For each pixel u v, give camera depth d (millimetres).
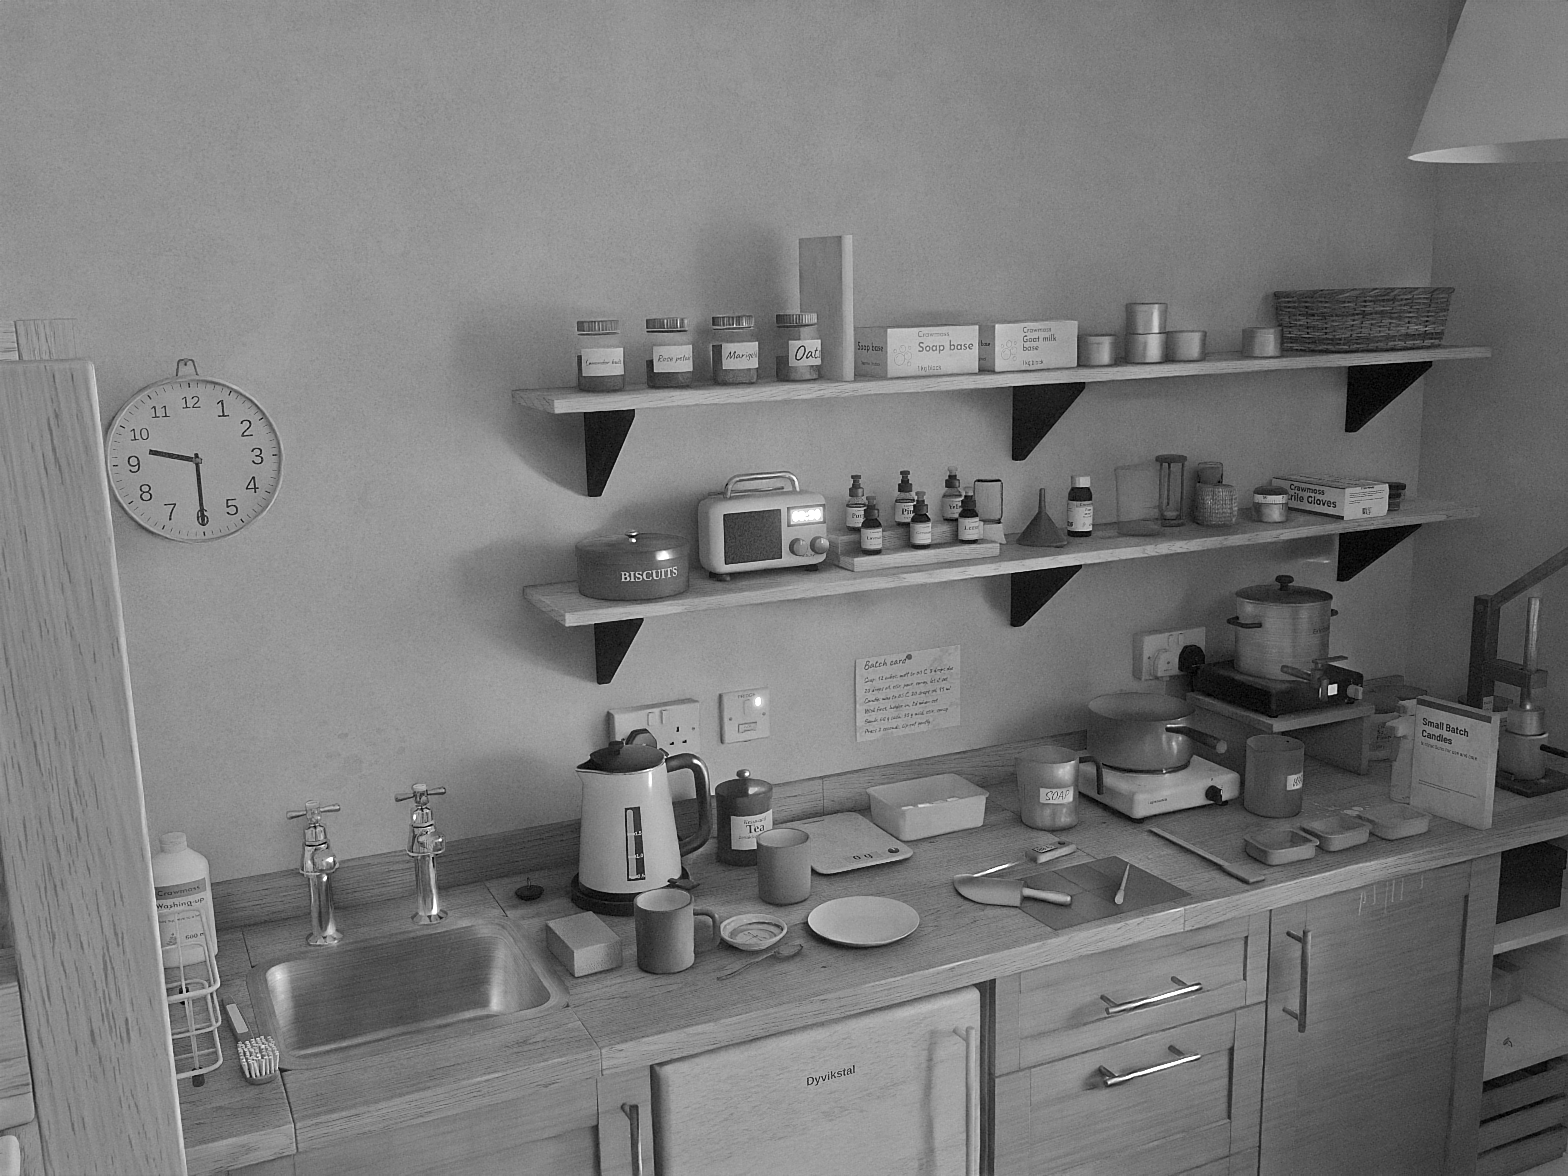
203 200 2033
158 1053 518
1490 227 2865
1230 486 2693
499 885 2341
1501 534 2916
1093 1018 2205
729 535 2290
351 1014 2139
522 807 2384
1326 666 2720
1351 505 2732
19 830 486
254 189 2058
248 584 2147
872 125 2430
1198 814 2576
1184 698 2926
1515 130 1042
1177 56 2655
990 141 2527
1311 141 2815
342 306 2134
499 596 2306
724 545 2290
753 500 2309
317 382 2138
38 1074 502
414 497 2225
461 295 2201
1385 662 3141
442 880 2328
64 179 1959
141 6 1961
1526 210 2791
